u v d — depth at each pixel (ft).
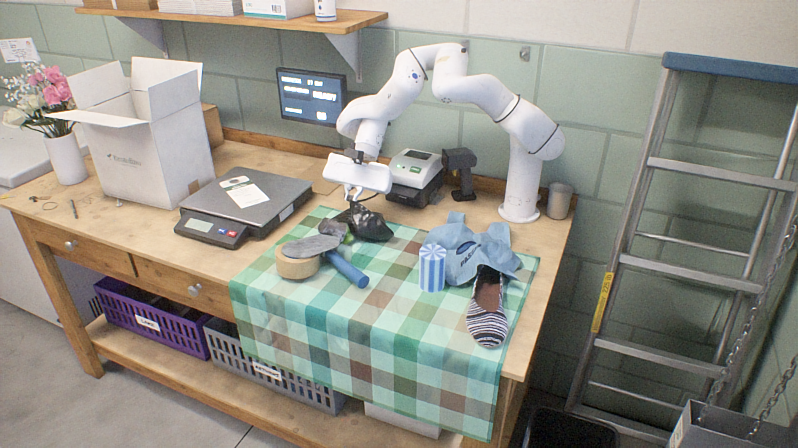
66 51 7.396
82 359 6.729
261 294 4.087
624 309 5.629
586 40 4.470
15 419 6.253
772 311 4.613
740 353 4.413
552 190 4.946
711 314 5.224
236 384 6.009
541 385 6.706
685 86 4.316
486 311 3.723
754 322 4.287
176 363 6.275
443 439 5.392
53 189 5.618
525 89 4.912
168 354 6.401
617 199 5.059
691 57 3.867
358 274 4.055
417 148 5.731
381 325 3.785
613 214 5.156
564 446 5.087
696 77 4.247
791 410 3.743
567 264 5.660
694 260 5.024
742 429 3.753
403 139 5.749
